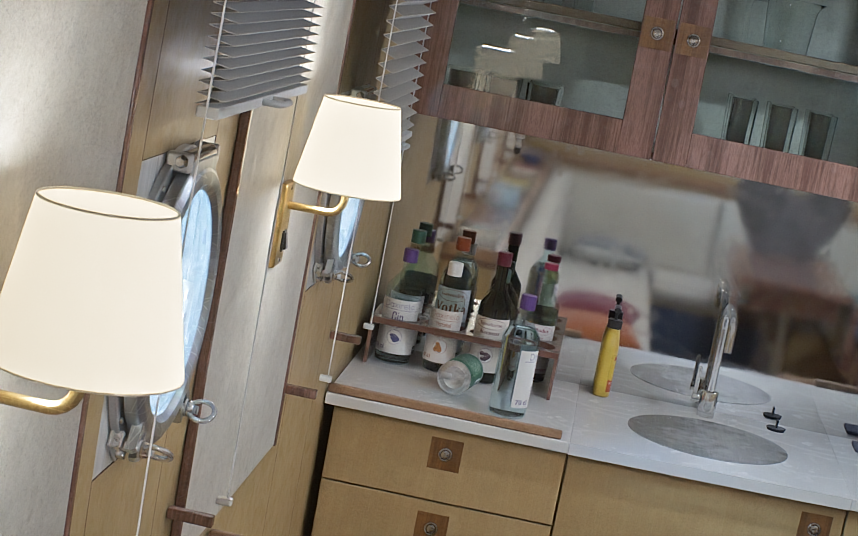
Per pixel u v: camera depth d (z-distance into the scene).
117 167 1.873
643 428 4.175
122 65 1.811
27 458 1.751
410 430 3.987
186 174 2.137
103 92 1.764
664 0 4.063
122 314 1.443
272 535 3.610
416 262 4.331
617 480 3.956
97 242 1.435
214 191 2.260
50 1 1.542
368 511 4.022
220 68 1.929
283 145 2.801
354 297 4.154
